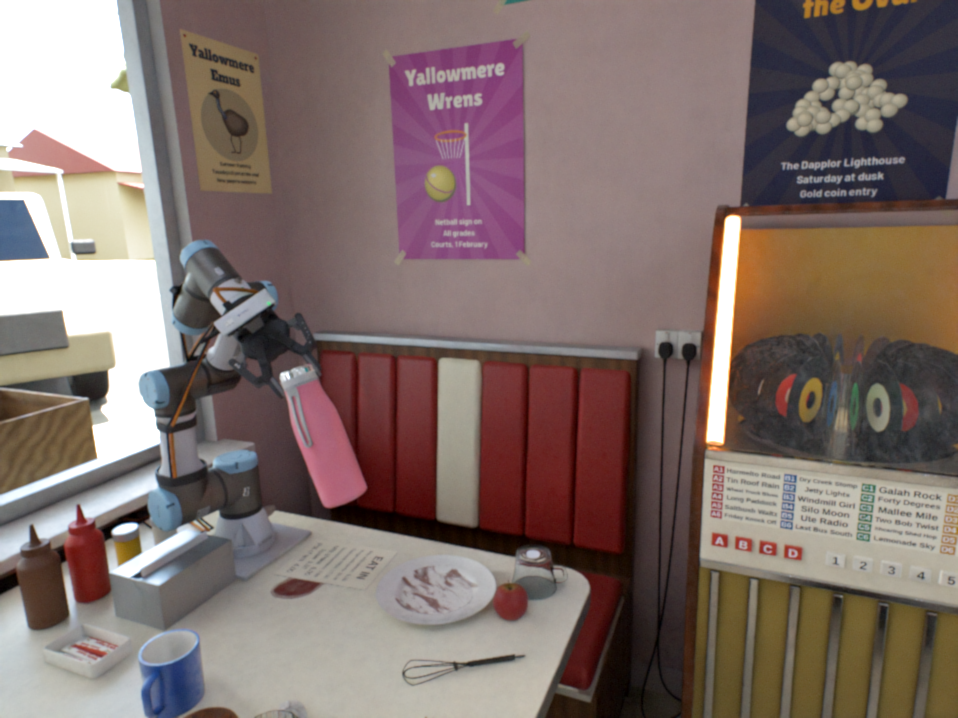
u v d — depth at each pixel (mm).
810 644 1150
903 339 1474
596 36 1636
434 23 1796
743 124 1549
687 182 1625
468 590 1219
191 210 1788
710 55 1545
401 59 1853
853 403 1212
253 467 1356
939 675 1078
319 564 1333
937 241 1410
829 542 1096
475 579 1240
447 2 1769
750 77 1519
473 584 1232
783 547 1128
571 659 1433
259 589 1252
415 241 1962
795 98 1493
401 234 1976
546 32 1683
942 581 1036
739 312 1598
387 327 2074
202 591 1208
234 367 988
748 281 1575
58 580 1160
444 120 1841
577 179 1731
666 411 1771
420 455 1993
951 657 1065
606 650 1558
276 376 2152
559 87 1699
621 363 1726
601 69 1648
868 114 1445
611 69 1639
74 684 1014
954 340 1437
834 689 1145
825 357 1416
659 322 1727
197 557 1205
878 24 1405
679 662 1919
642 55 1604
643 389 1784
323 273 2128
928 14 1370
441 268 1951
